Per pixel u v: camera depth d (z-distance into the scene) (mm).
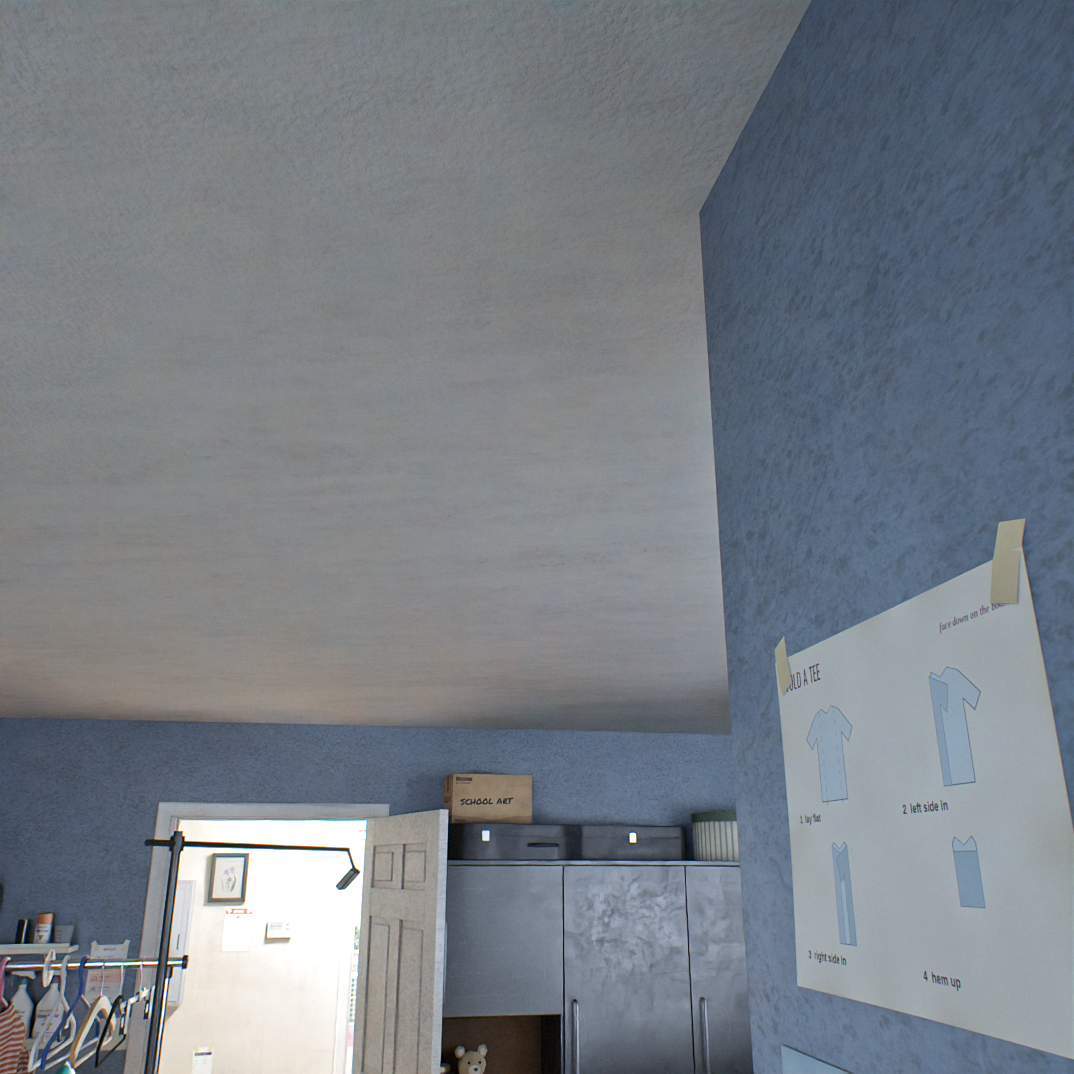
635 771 4590
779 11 732
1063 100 445
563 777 4520
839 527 629
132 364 1245
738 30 749
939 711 507
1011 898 445
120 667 3138
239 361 1237
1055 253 443
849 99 653
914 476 546
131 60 778
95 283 1073
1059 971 413
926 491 533
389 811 4332
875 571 581
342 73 789
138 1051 3866
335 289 1082
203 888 5382
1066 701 419
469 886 3849
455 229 980
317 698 3720
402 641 2777
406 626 2603
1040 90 461
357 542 1927
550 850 4000
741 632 782
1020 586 449
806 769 653
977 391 494
